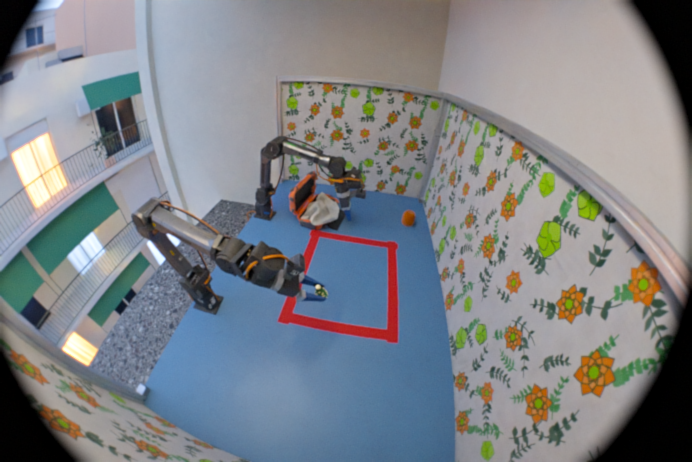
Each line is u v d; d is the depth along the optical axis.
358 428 0.417
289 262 0.487
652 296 0.079
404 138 1.184
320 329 0.671
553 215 0.310
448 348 0.609
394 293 0.801
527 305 0.335
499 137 0.532
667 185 0.090
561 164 0.270
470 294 0.588
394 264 0.923
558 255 0.282
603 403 0.084
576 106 0.288
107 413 0.154
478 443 0.277
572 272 0.239
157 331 1.123
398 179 1.335
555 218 0.304
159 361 0.482
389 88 1.043
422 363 0.574
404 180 1.331
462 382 0.466
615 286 0.145
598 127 0.234
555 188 0.309
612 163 0.208
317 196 1.253
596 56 0.193
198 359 0.525
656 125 0.098
